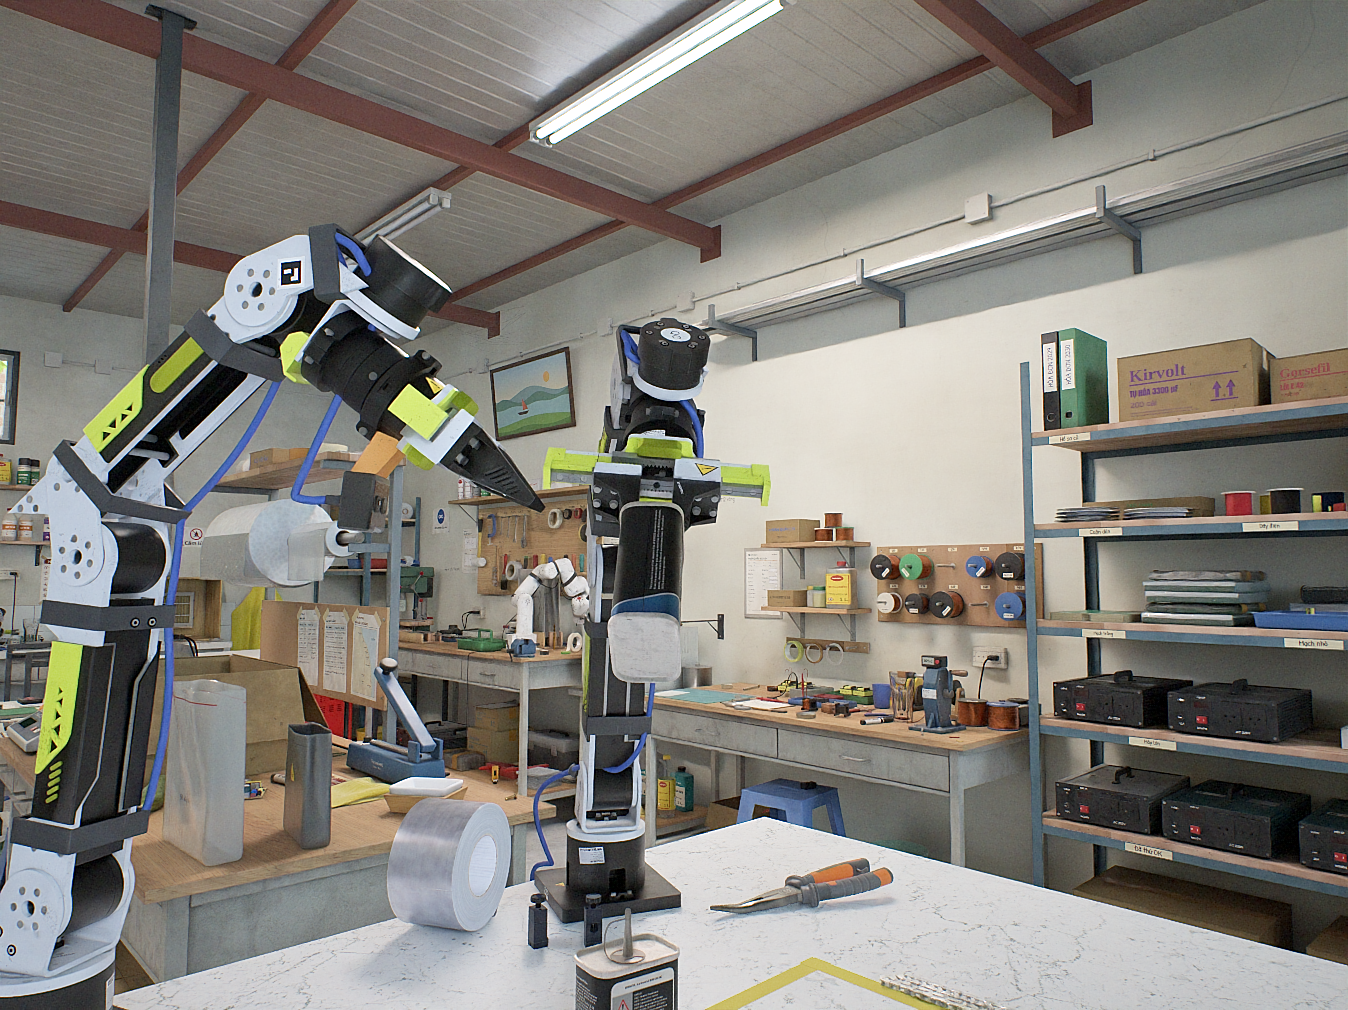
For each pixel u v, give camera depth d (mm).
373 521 661
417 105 3400
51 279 5425
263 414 745
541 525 5395
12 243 4835
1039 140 3277
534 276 5351
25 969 670
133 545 706
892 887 1119
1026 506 2765
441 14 2853
